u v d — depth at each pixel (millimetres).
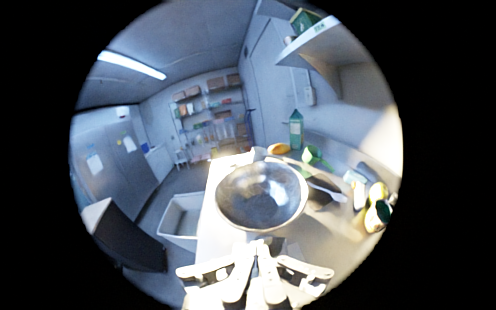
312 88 393
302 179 215
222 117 2292
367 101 123
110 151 743
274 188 311
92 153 396
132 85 1004
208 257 150
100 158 538
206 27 551
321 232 137
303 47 148
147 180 1498
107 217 212
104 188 518
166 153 2584
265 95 1159
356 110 194
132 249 256
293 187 252
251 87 1558
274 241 159
